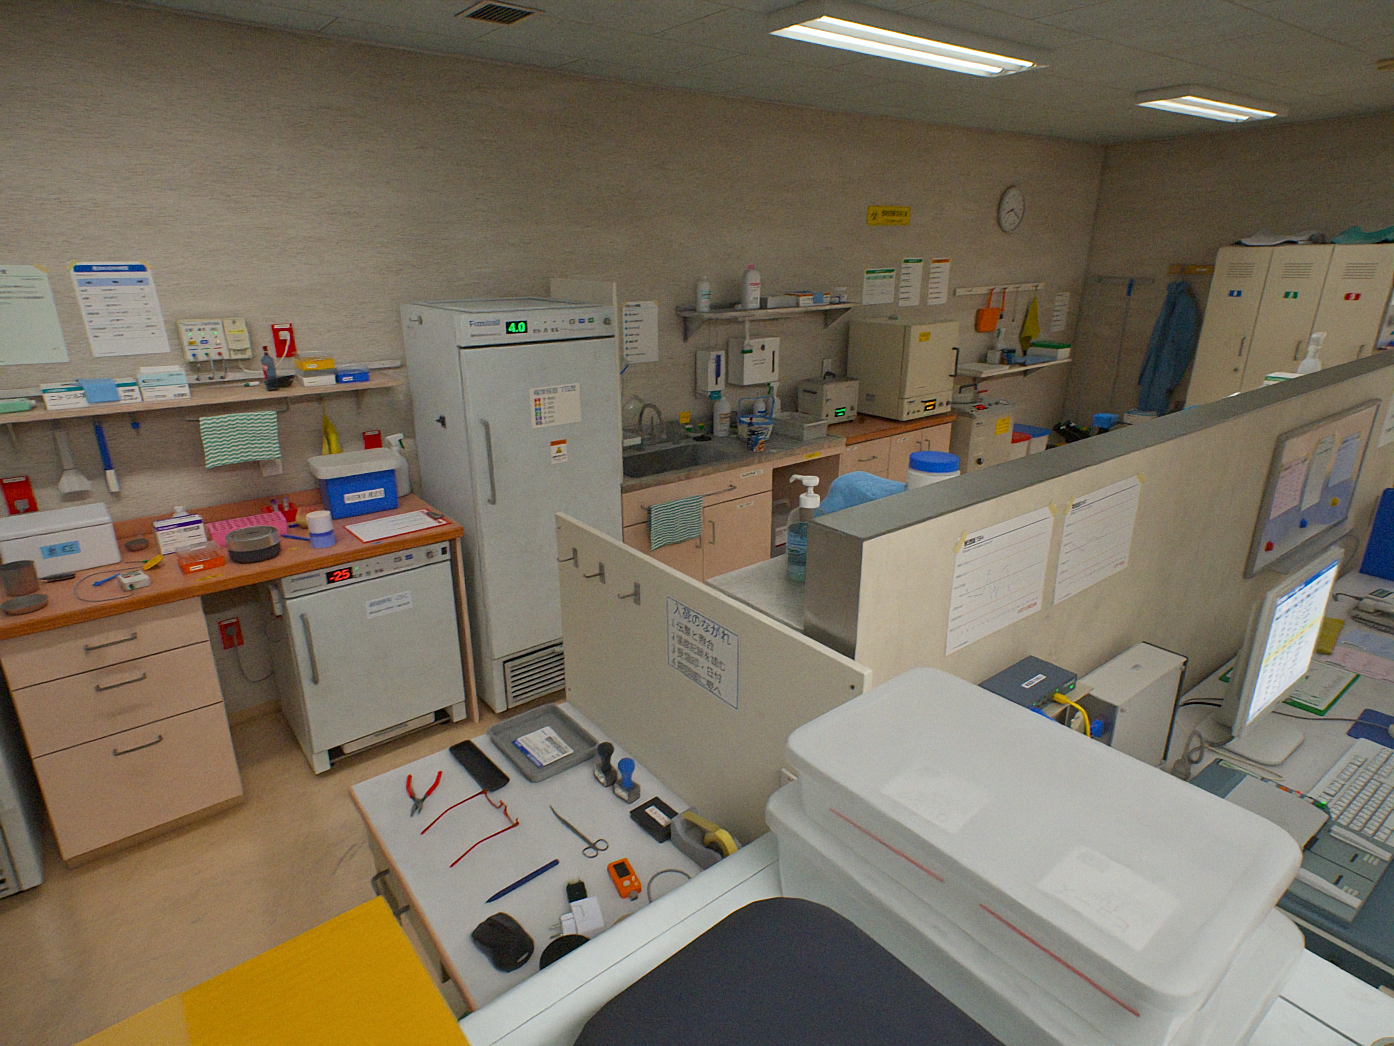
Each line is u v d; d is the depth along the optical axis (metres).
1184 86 3.855
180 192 2.691
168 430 2.836
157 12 2.551
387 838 1.479
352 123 2.948
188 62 2.624
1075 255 6.276
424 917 1.308
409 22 2.672
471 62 3.149
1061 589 1.534
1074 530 1.506
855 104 4.222
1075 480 1.459
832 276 4.680
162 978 2.140
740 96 3.957
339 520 2.989
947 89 3.845
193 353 2.773
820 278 4.624
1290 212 5.356
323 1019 0.357
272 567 2.562
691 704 1.470
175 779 2.559
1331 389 2.258
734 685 1.347
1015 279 5.854
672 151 3.803
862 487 2.105
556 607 3.225
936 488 1.327
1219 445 1.853
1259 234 5.318
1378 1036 0.557
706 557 3.850
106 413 2.527
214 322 2.788
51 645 2.270
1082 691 1.423
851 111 4.436
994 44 2.892
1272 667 1.764
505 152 3.315
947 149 5.023
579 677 1.830
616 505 3.282
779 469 4.707
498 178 3.324
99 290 2.626
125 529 2.813
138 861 2.536
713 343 4.253
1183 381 6.042
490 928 1.248
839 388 4.515
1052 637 1.568
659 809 1.524
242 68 2.712
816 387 4.473
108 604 2.308
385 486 3.067
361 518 3.011
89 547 2.538
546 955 1.150
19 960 2.207
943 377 4.726
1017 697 1.348
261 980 0.382
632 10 2.517
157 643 2.427
